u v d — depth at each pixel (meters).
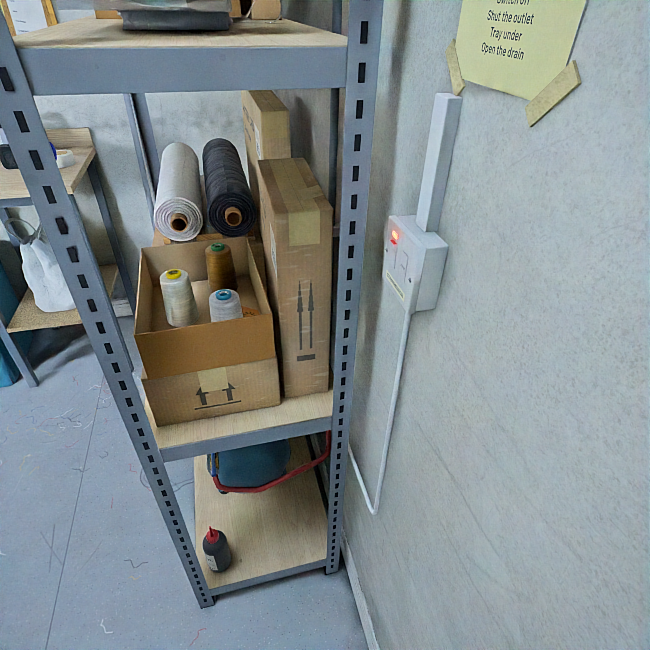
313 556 1.223
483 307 0.415
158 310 0.888
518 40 0.319
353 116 0.514
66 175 1.481
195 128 1.831
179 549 0.989
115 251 2.011
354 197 0.576
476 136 0.388
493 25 0.343
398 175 0.563
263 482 1.219
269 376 0.807
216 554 1.119
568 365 0.319
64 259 0.528
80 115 1.700
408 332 0.580
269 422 0.828
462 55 0.388
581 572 0.336
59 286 1.696
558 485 0.347
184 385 0.766
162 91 0.452
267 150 0.958
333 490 1.004
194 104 1.777
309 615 1.194
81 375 1.917
